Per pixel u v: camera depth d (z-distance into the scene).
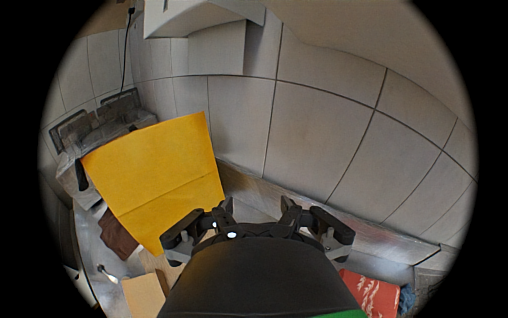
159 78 0.442
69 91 0.208
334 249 0.068
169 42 0.316
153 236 0.274
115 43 0.338
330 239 0.080
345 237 0.069
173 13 0.107
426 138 0.142
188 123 0.276
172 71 0.384
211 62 0.256
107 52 0.326
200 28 0.194
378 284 0.211
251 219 0.453
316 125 0.270
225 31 0.200
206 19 0.150
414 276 0.187
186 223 0.092
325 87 0.220
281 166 0.374
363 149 0.239
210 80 0.335
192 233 0.094
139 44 0.389
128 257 0.248
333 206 0.353
